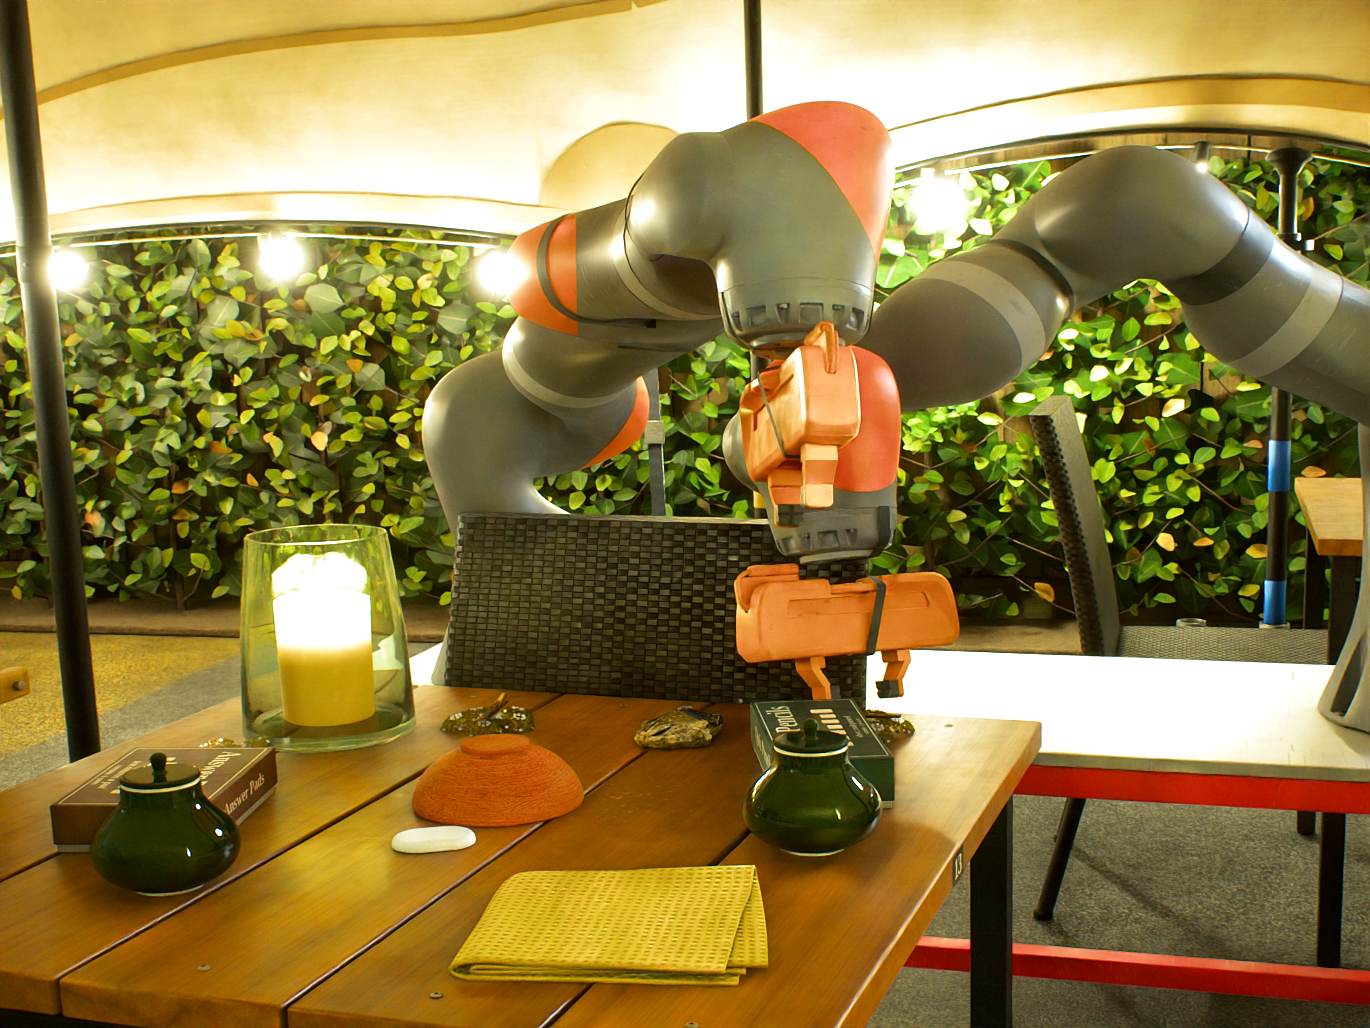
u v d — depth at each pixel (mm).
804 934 1055
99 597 5708
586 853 1209
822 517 1475
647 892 1102
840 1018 938
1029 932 2761
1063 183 1657
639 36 3902
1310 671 2049
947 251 4678
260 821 1293
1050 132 4046
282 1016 972
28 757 3886
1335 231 4461
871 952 1025
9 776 3741
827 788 1173
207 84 4095
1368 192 4327
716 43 3919
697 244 1235
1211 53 3844
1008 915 1528
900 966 1055
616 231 1454
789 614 1465
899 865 1171
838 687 1486
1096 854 3113
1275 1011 2456
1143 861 3073
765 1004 957
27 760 3862
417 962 1025
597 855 1204
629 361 1746
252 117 4188
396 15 3894
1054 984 2563
